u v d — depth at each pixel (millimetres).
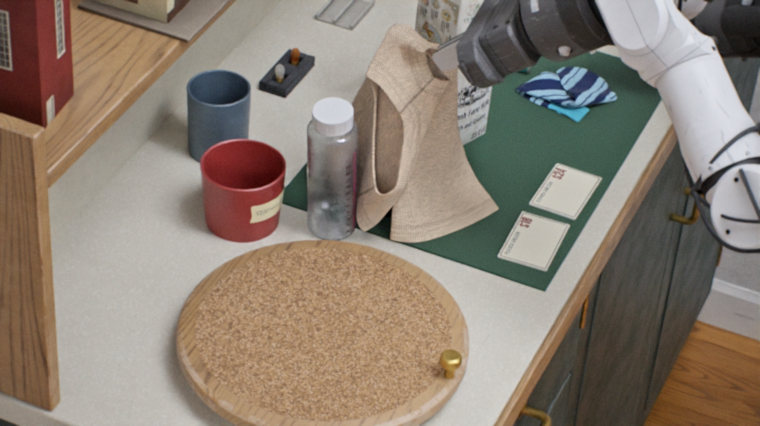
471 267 2086
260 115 2277
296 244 2043
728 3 2198
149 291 2024
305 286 1991
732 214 1721
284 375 1887
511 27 1903
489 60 1931
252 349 1913
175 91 2255
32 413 1884
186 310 1952
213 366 1891
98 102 1801
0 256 1778
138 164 2190
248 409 1848
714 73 1791
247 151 2119
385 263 2027
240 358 1902
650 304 2651
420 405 1867
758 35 2145
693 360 3274
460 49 1930
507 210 2162
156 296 2018
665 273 2711
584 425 2454
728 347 3305
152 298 2016
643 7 1788
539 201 2174
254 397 1861
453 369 1884
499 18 1932
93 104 1798
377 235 2117
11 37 1708
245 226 2078
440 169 2122
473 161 2228
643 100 2344
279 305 1966
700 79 1786
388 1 2486
